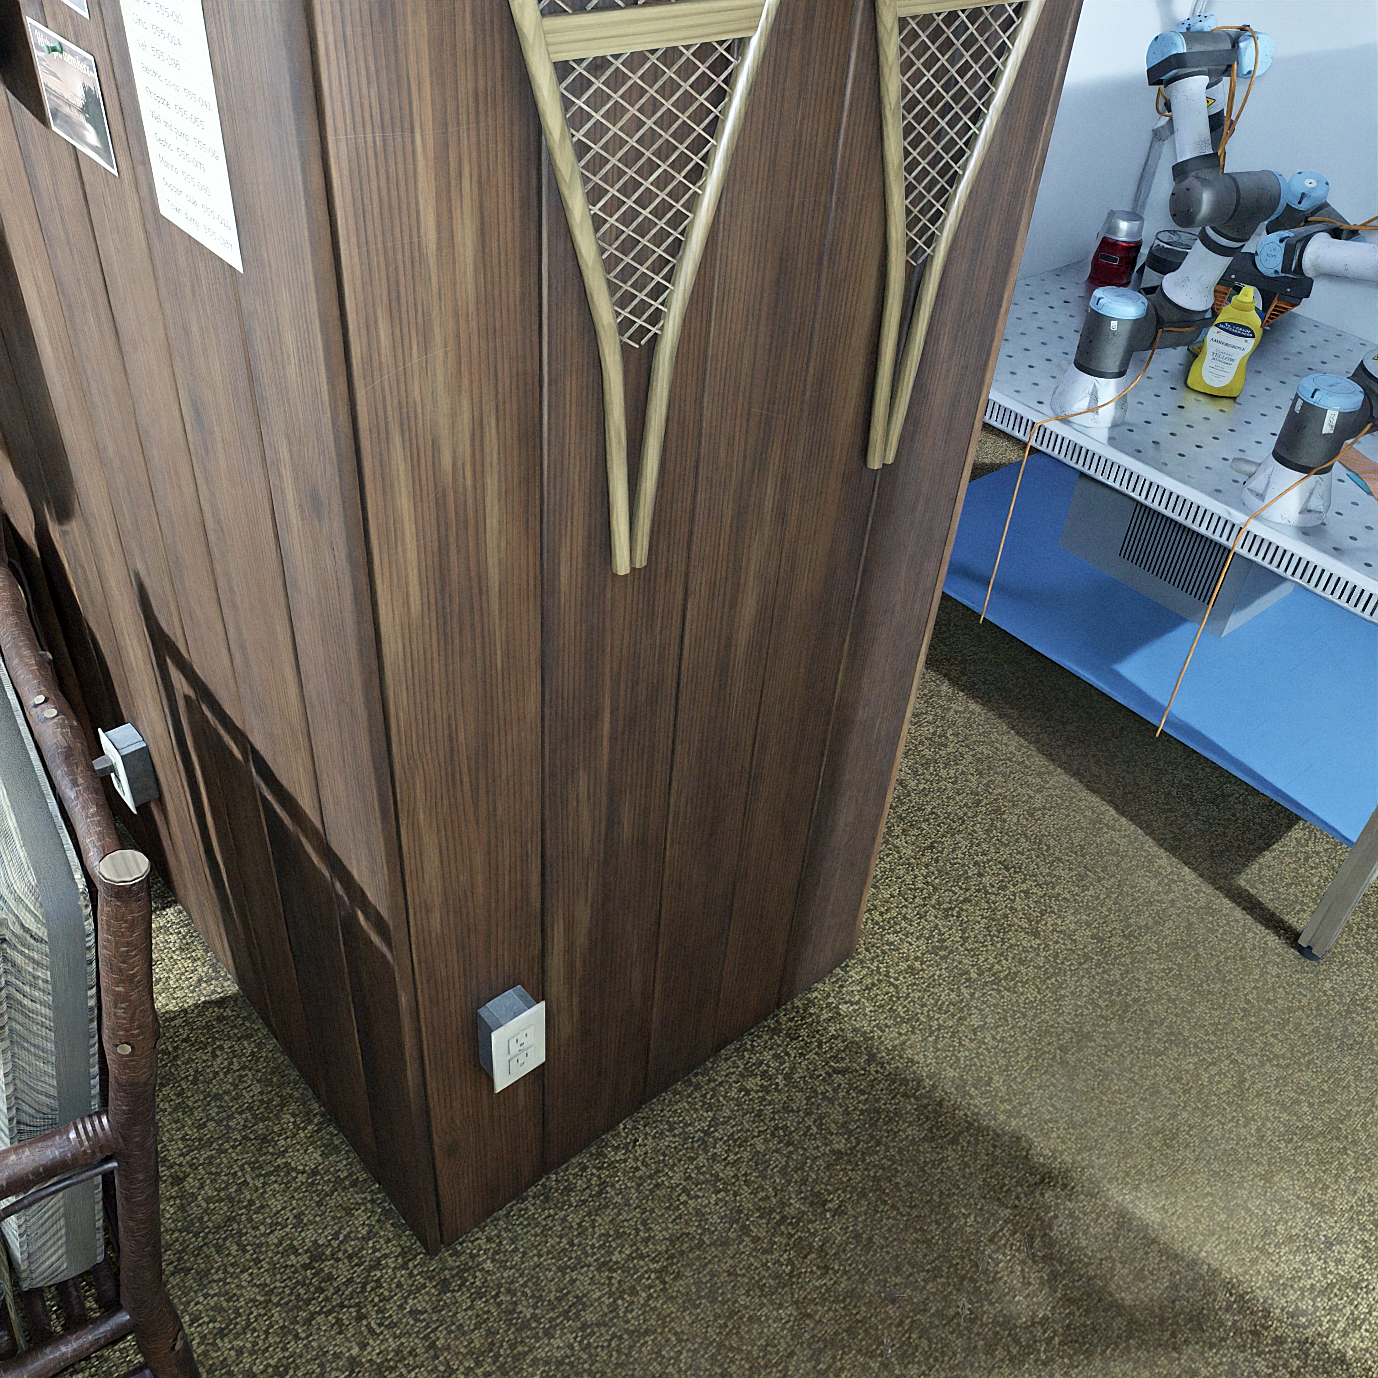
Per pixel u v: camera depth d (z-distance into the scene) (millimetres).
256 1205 1722
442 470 994
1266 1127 1937
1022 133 1263
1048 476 2984
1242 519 1956
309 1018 1689
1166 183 2736
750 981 1905
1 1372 1285
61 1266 1298
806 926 1936
